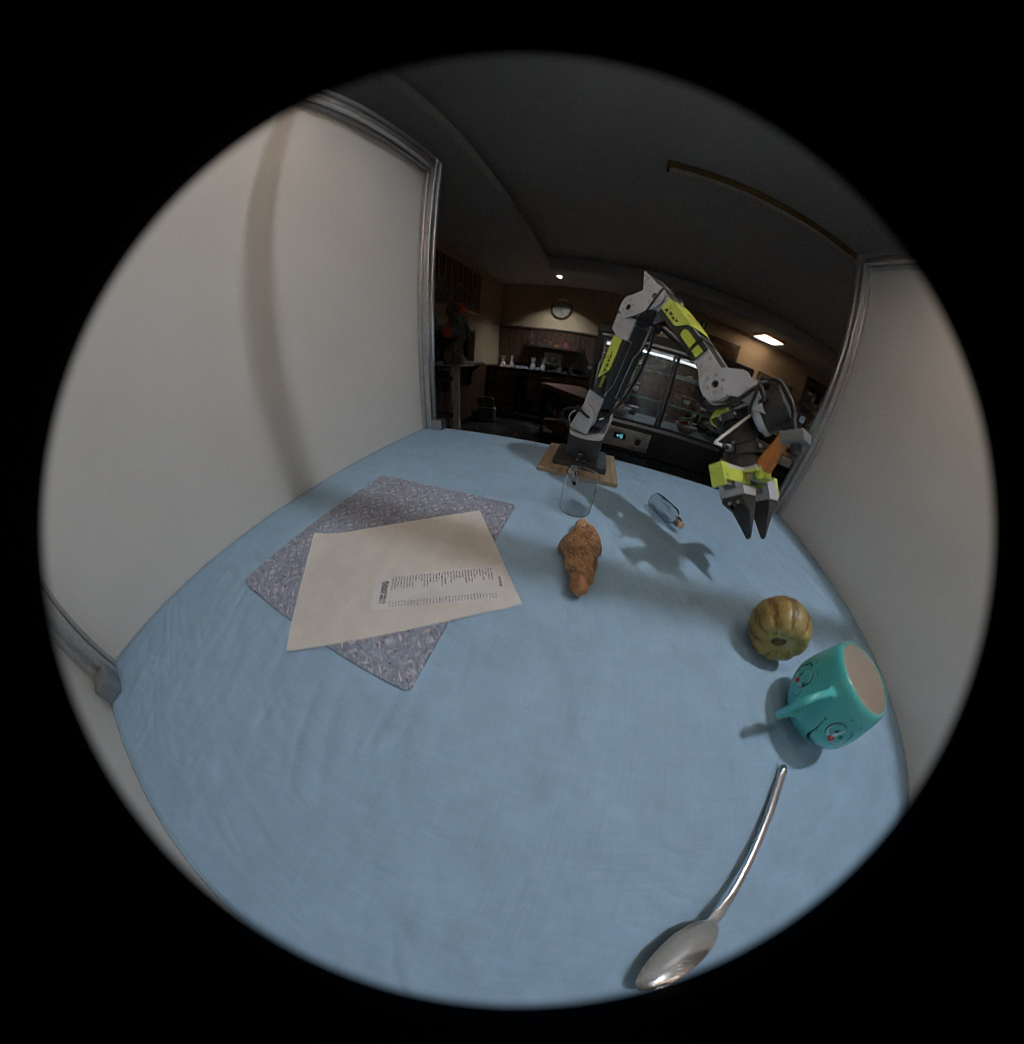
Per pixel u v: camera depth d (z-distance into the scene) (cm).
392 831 10.9
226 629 20.0
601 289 293.2
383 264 40.3
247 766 10.5
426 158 24.1
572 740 18.8
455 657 24.5
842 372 31.2
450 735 18.3
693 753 16.9
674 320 30.4
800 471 52.1
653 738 18.6
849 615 29.3
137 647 11.2
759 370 283.2
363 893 5.9
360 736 16.6
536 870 9.8
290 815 9.0
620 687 23.0
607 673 24.3
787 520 58.6
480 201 103.6
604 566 37.5
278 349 29.4
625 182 77.4
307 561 30.6
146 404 11.3
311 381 39.1
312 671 20.0
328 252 27.0
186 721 10.0
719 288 194.6
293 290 25.8
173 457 18.0
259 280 19.1
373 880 7.1
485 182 80.8
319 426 45.1
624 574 36.4
